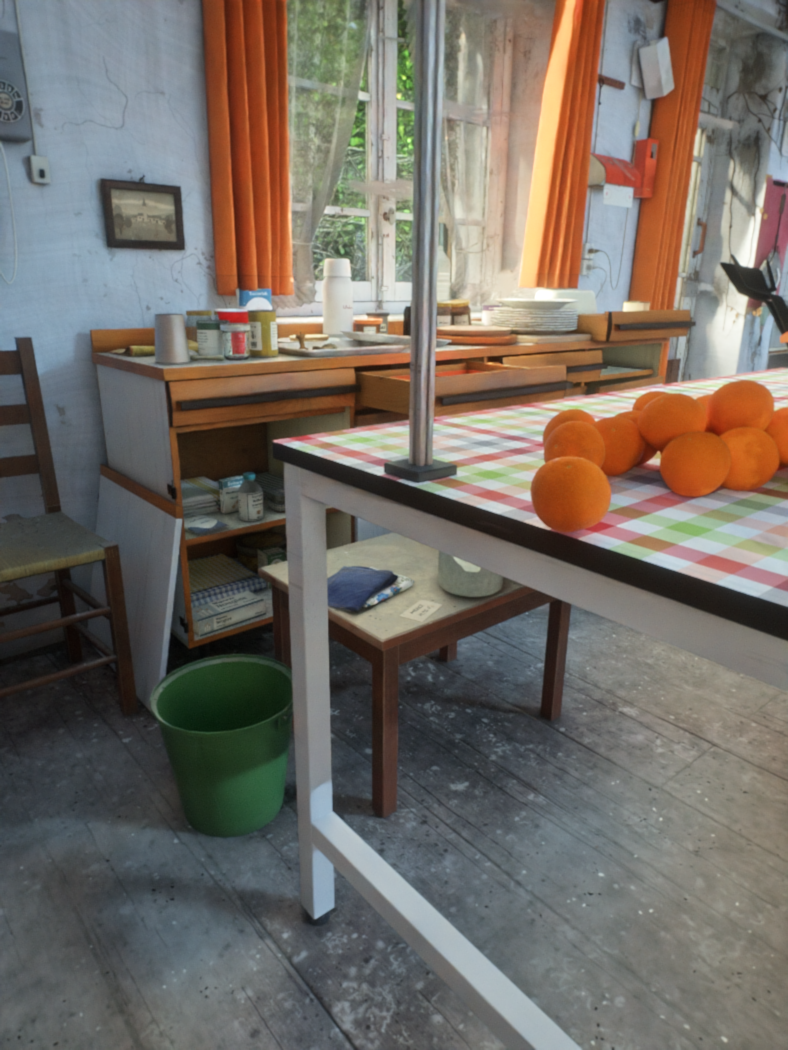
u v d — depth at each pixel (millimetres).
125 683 1749
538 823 1435
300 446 929
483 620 1499
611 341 2633
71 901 1246
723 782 1559
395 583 1497
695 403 739
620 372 2822
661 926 1206
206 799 1345
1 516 1934
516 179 3143
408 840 1387
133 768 1586
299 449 912
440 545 748
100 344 1932
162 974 1113
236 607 1918
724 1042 1021
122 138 1895
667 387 1518
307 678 1042
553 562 633
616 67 3061
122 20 1826
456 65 2800
